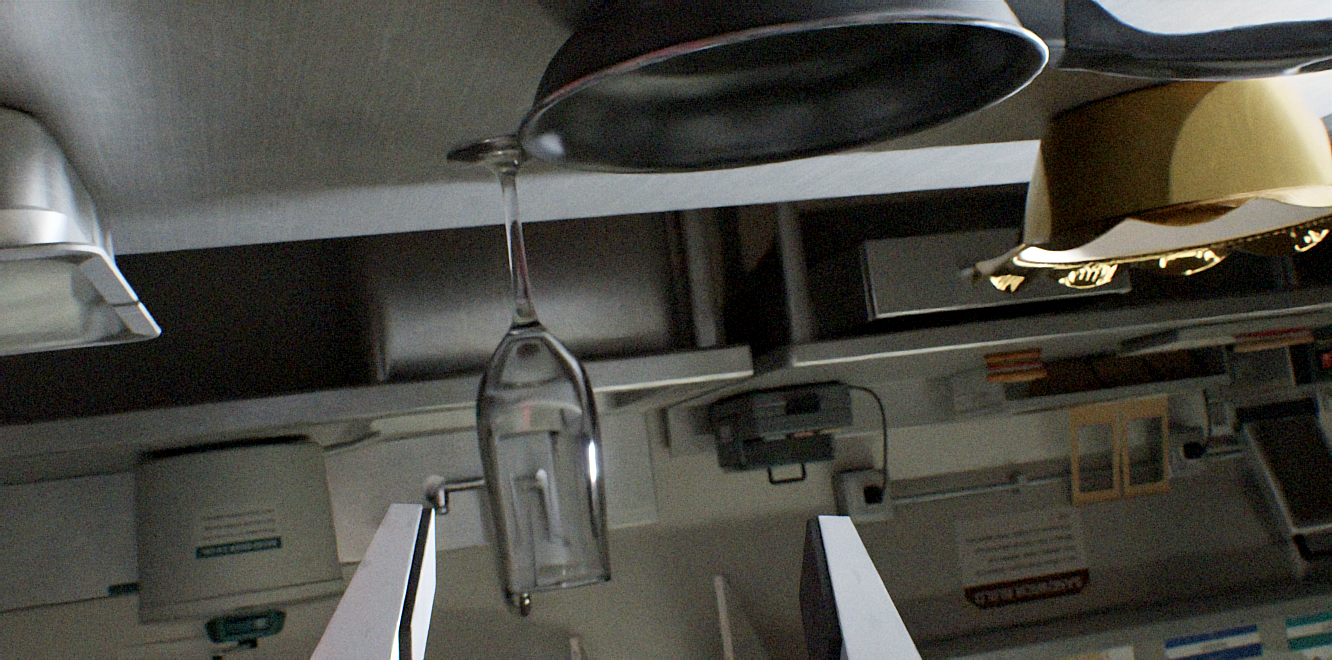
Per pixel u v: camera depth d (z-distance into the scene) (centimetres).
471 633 306.4
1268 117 81.4
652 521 312.2
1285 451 335.7
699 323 253.3
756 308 332.6
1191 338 277.9
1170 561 349.0
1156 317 268.3
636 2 54.5
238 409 228.5
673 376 246.7
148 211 81.6
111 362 296.7
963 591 334.9
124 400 296.2
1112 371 324.5
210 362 301.5
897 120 68.5
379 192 84.5
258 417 229.1
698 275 254.4
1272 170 79.6
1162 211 78.7
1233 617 316.8
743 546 323.7
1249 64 59.7
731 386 278.8
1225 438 357.7
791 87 69.2
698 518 322.1
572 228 255.7
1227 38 59.5
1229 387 335.7
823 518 26.5
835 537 26.0
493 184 86.3
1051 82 80.0
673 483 321.8
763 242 335.4
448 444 303.8
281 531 247.8
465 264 250.1
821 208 340.2
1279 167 79.7
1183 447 344.8
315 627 298.9
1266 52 59.3
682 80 67.6
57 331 80.3
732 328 330.5
